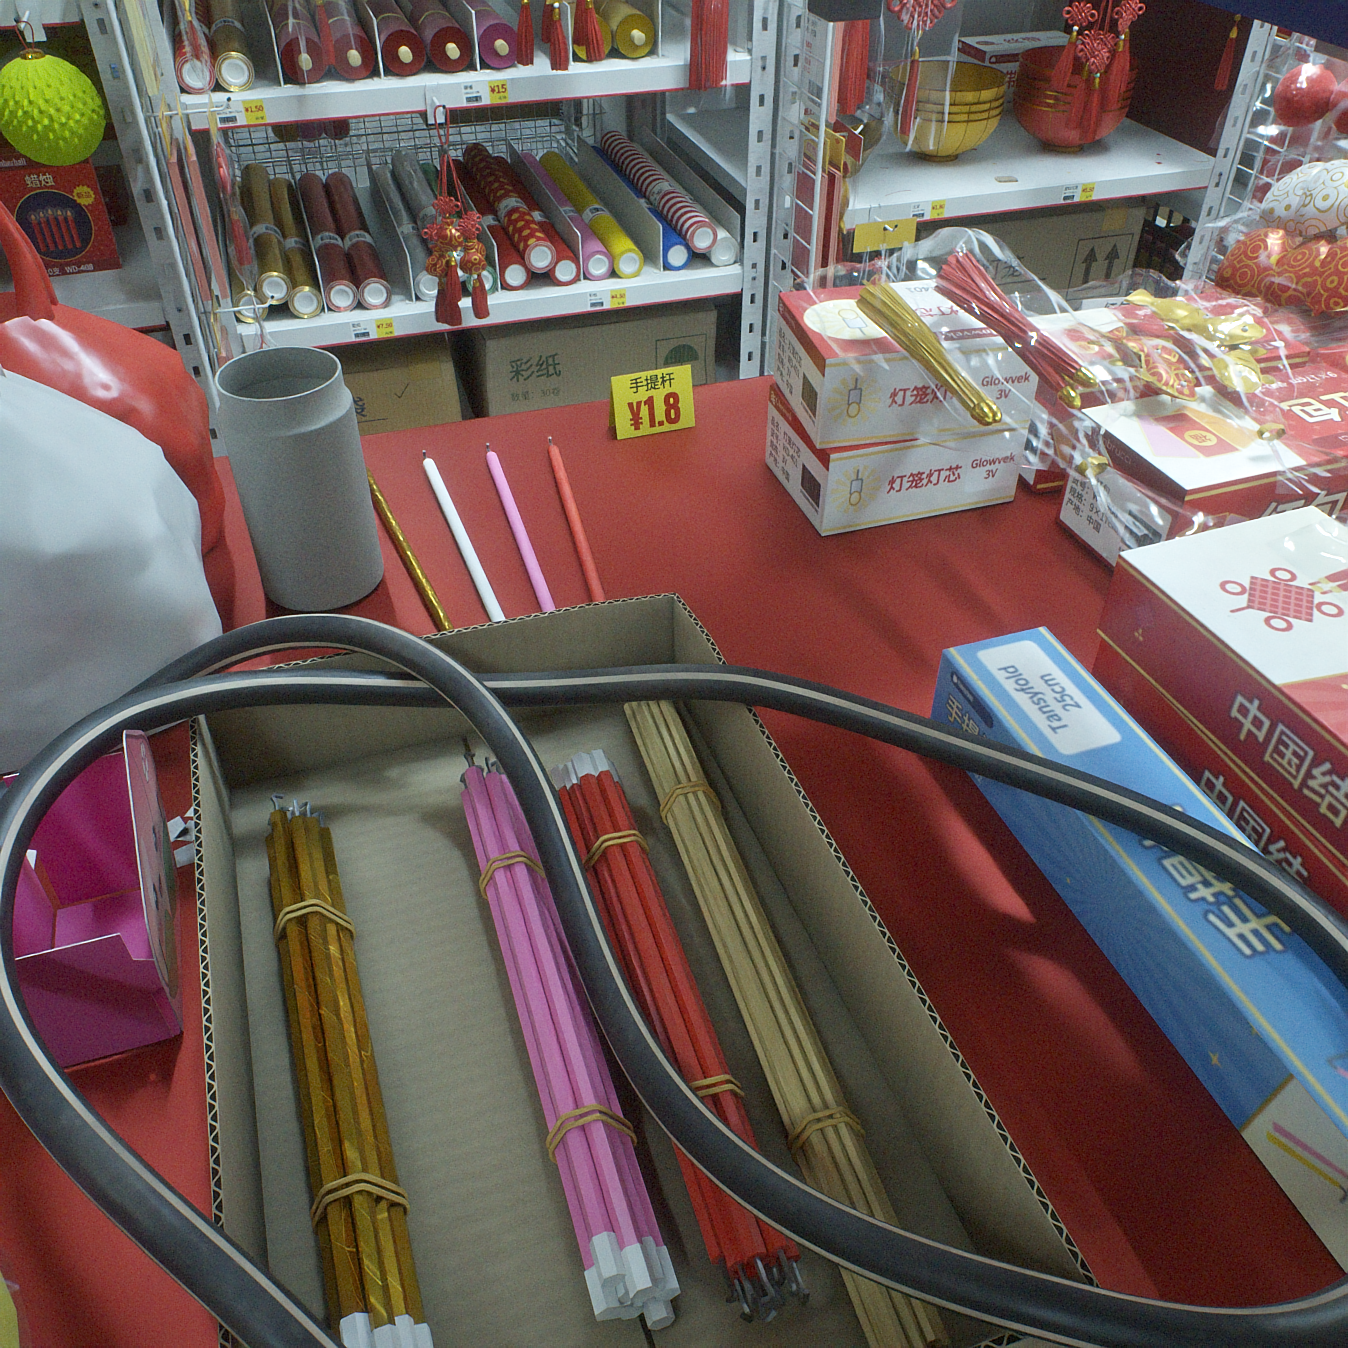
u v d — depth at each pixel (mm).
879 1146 443
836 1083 447
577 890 486
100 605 560
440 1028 482
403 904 531
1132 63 2064
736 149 2125
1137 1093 465
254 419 624
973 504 791
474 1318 396
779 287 1894
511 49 1633
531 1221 421
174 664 584
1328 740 481
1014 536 769
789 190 1841
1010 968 511
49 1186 436
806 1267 409
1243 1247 420
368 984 498
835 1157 416
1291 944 459
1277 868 467
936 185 1975
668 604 605
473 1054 473
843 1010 489
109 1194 341
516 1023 484
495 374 1932
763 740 519
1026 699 569
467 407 2220
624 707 612
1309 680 503
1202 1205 431
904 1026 433
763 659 672
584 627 598
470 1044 476
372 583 714
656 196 1980
